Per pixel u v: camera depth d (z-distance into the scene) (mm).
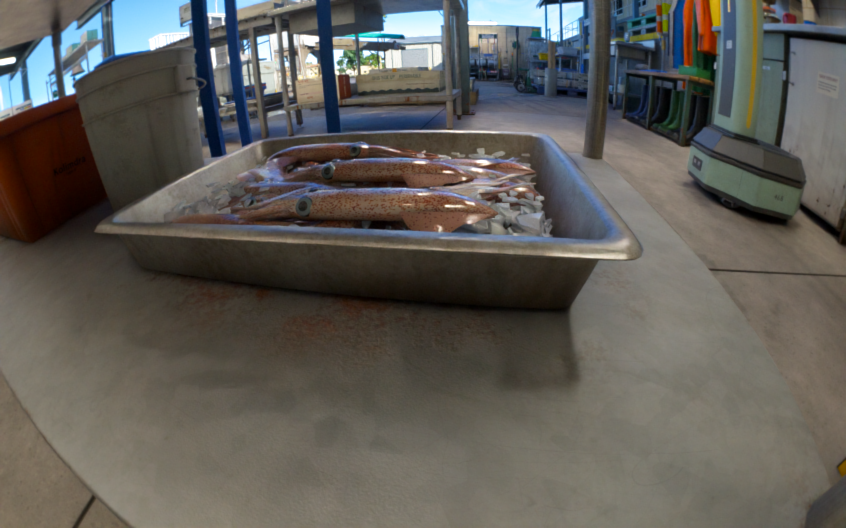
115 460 107
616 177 455
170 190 325
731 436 106
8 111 3052
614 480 108
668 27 2104
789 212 733
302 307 226
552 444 129
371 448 135
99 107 330
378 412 152
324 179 330
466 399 157
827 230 740
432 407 154
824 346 328
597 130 521
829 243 652
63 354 164
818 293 458
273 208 254
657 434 122
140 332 197
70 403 129
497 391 160
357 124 2495
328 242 184
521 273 192
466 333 199
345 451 133
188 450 124
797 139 866
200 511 98
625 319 196
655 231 300
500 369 172
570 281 190
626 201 371
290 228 196
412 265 202
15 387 121
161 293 241
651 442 119
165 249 243
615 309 205
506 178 319
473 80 3572
